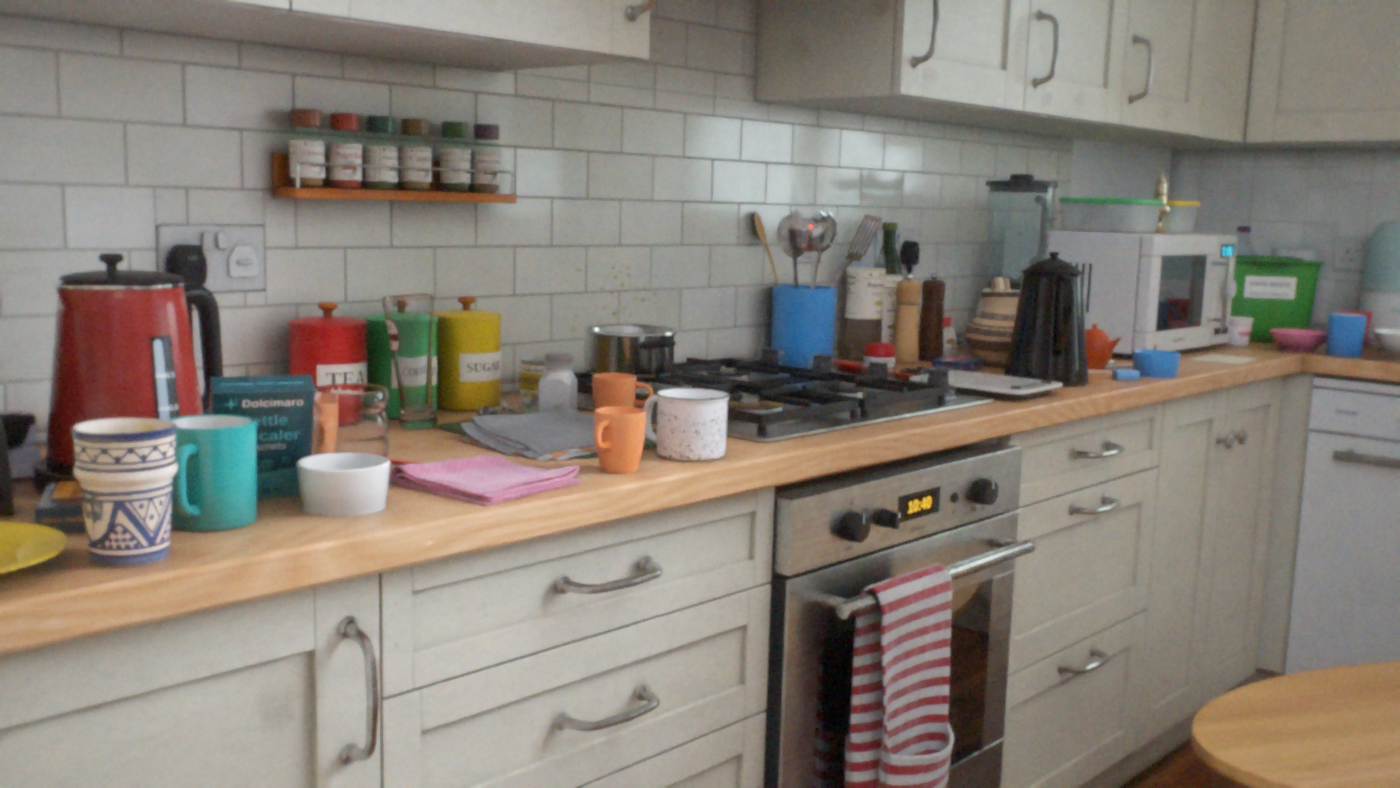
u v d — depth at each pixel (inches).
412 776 52.38
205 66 65.75
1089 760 99.76
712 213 94.53
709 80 92.61
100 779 43.28
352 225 73.00
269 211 69.24
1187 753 117.76
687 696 64.70
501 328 81.61
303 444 51.94
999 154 122.52
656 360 79.02
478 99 78.23
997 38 96.54
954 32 92.30
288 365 71.14
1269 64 130.14
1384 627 117.54
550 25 65.33
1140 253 109.67
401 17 59.02
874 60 89.01
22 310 60.77
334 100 71.23
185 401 53.73
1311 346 121.44
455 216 78.03
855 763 71.68
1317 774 73.77
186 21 59.48
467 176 75.67
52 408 52.54
